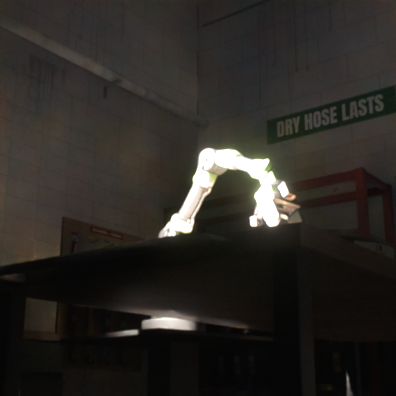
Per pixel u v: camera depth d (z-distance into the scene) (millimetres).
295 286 901
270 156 4894
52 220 4016
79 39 4466
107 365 4077
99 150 4441
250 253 936
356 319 1740
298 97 4863
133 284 1199
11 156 3850
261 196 1651
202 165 1861
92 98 4472
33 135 4007
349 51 4682
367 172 3959
